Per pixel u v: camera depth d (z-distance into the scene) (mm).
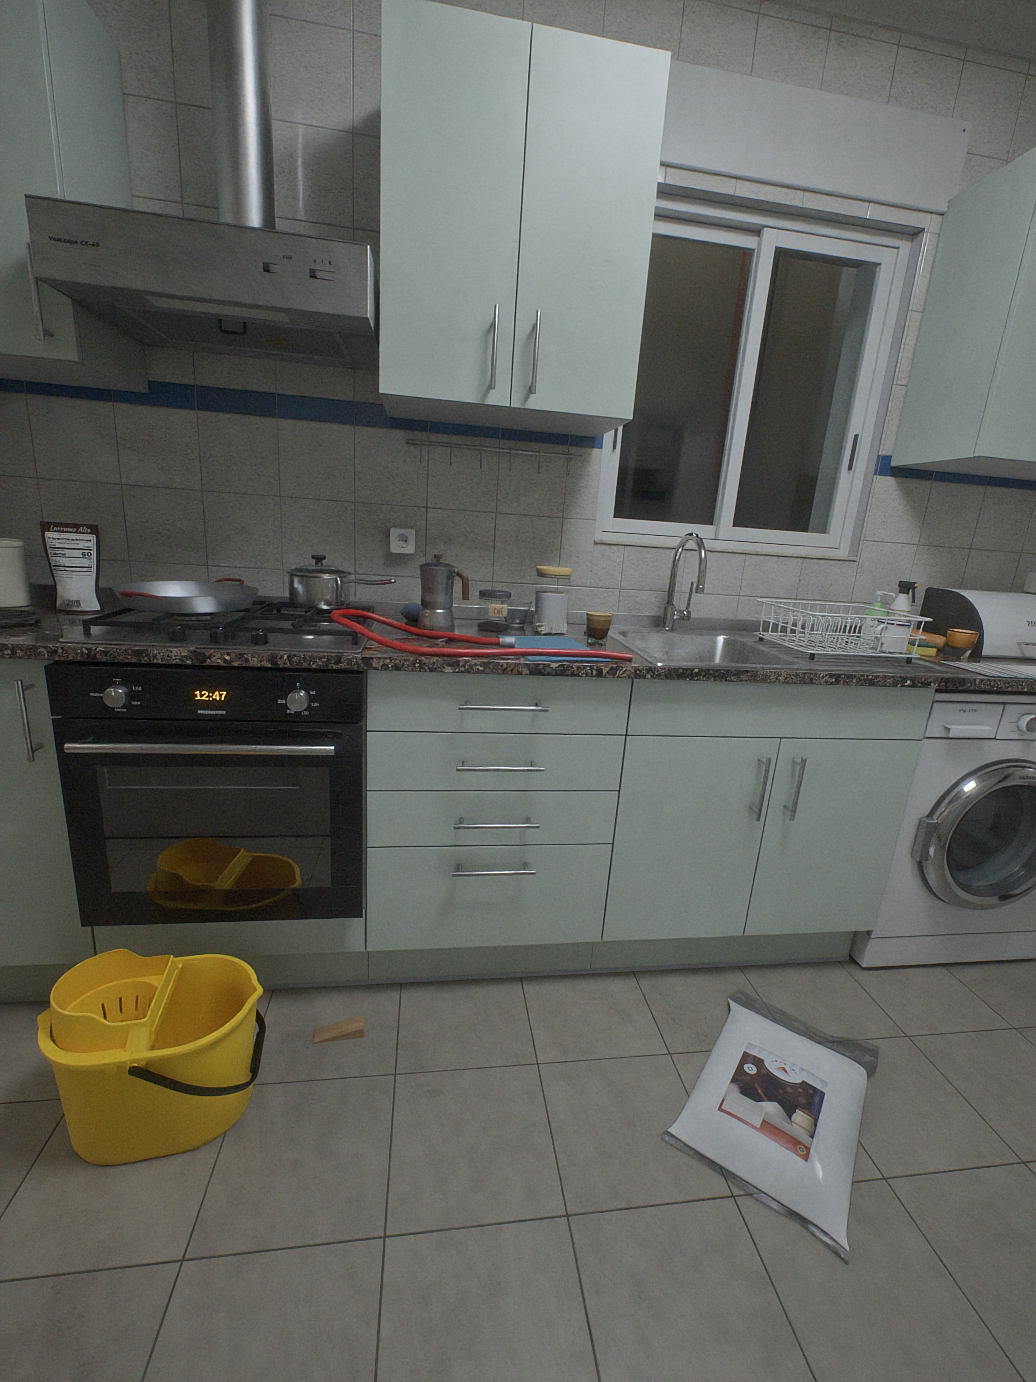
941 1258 1064
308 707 1266
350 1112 1248
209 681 1222
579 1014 1543
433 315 1344
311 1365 874
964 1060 1488
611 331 1407
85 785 1240
